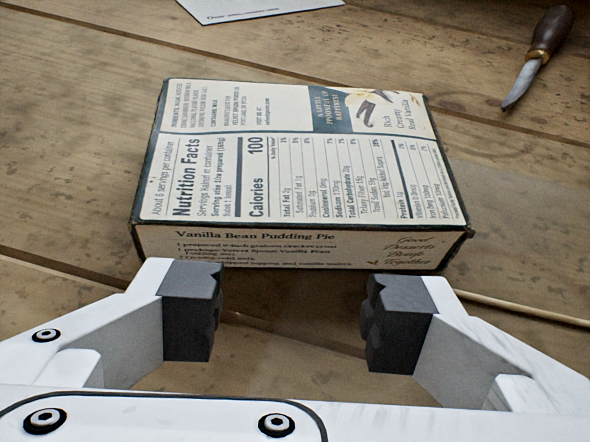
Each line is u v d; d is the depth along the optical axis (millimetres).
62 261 170
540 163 240
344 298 173
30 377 59
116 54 261
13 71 241
